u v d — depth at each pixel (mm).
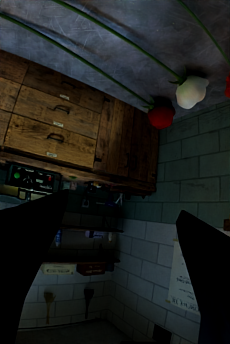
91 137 1586
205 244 83
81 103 1564
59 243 1771
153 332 1494
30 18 221
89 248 2102
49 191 1396
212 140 1563
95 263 1879
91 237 1953
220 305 64
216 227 1366
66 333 1639
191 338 1208
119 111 1796
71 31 248
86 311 1868
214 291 69
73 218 2043
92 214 2186
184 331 1281
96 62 314
